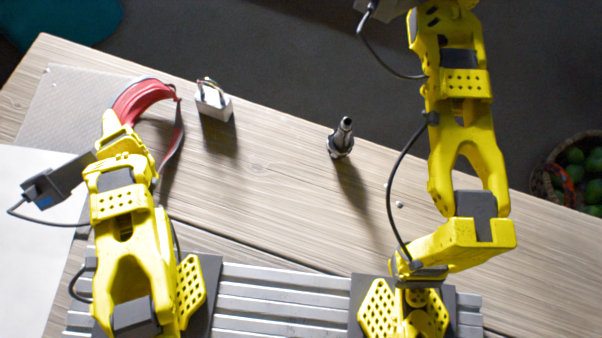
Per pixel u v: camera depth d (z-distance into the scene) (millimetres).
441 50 404
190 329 534
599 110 1819
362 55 1836
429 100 400
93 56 713
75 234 608
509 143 1734
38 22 1488
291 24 1868
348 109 1739
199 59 1775
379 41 1867
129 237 443
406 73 1819
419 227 648
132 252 385
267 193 651
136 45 1778
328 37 1857
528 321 610
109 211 399
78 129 664
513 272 633
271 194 650
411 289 495
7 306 571
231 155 668
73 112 673
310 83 1770
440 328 537
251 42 1821
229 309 553
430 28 406
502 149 1722
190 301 529
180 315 522
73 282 384
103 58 713
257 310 553
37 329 564
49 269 591
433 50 401
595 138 1680
